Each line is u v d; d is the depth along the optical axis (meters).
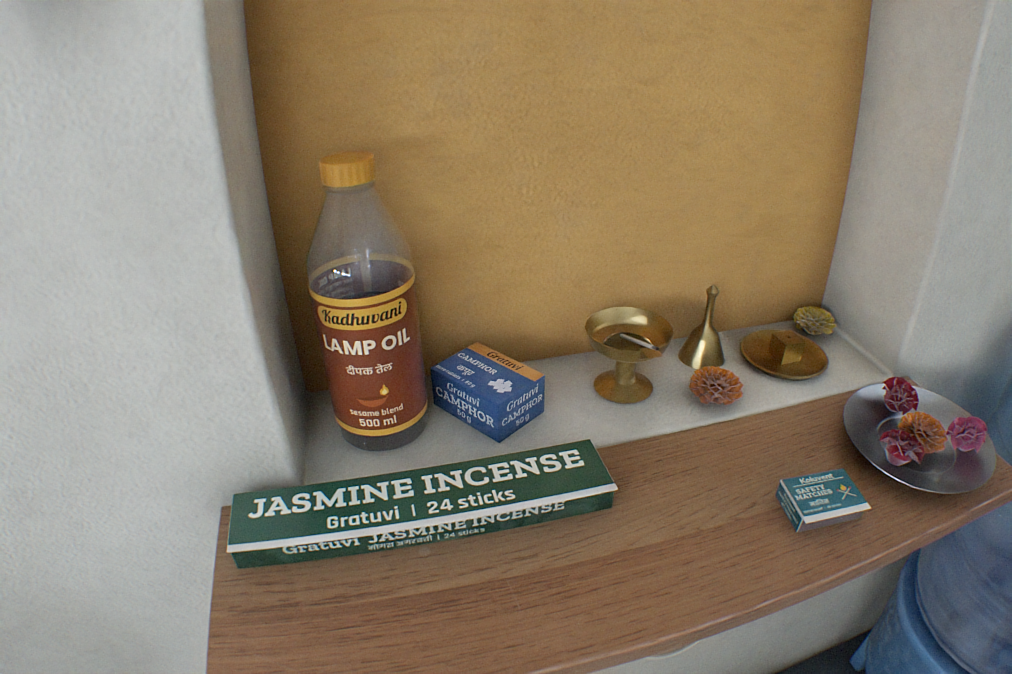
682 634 0.298
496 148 0.427
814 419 0.450
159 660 0.452
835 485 0.366
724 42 0.422
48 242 0.263
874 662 0.625
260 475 0.373
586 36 0.399
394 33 0.368
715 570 0.333
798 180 0.502
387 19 0.362
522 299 0.495
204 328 0.314
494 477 0.376
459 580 0.333
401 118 0.399
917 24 0.388
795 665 0.812
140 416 0.329
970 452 0.388
